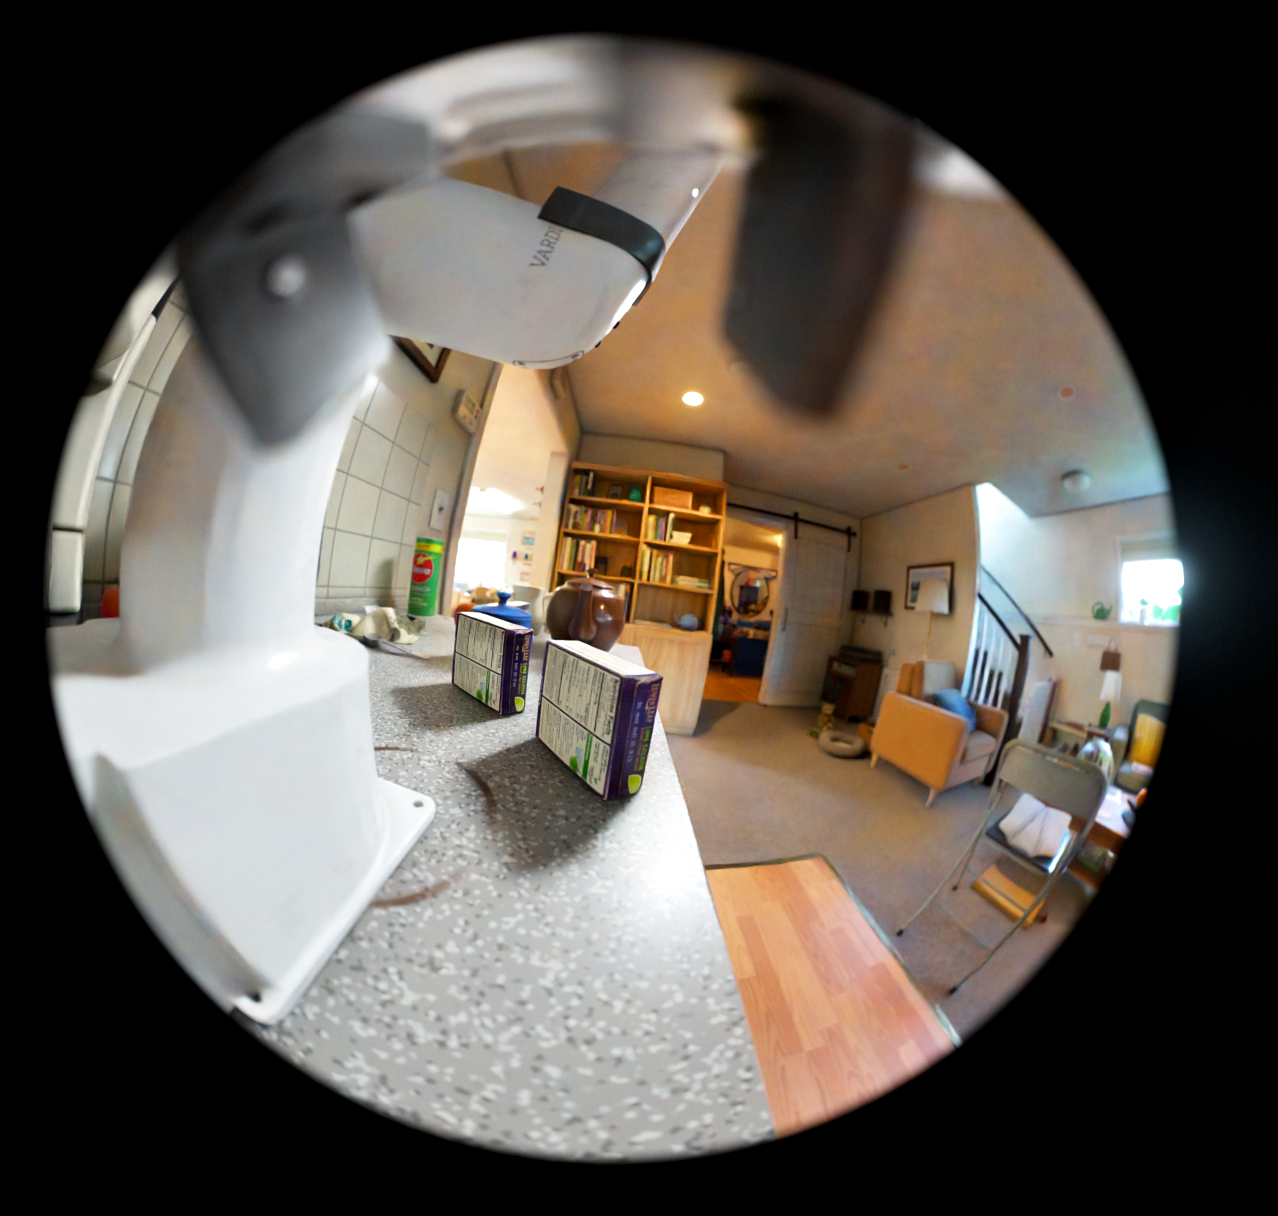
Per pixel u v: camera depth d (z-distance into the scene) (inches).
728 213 20.45
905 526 96.11
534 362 4.59
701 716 110.50
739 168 12.07
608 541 102.18
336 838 1.98
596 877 3.69
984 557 79.45
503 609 14.68
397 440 22.18
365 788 2.83
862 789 55.71
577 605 17.99
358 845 2.33
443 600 35.58
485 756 6.81
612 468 92.45
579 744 6.64
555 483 88.93
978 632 79.10
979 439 40.28
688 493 92.51
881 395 47.80
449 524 35.07
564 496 95.62
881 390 46.27
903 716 58.04
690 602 101.70
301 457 2.18
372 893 2.13
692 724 90.46
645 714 6.09
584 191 19.50
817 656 127.22
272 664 2.06
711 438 93.88
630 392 75.68
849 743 81.20
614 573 102.37
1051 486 30.26
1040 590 47.23
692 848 4.51
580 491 93.58
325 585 17.41
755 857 38.84
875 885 25.45
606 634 20.21
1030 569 52.67
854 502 112.60
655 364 62.20
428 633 19.32
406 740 6.47
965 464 52.85
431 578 25.35
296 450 2.07
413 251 1.98
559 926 2.65
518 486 176.19
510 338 3.82
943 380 32.62
